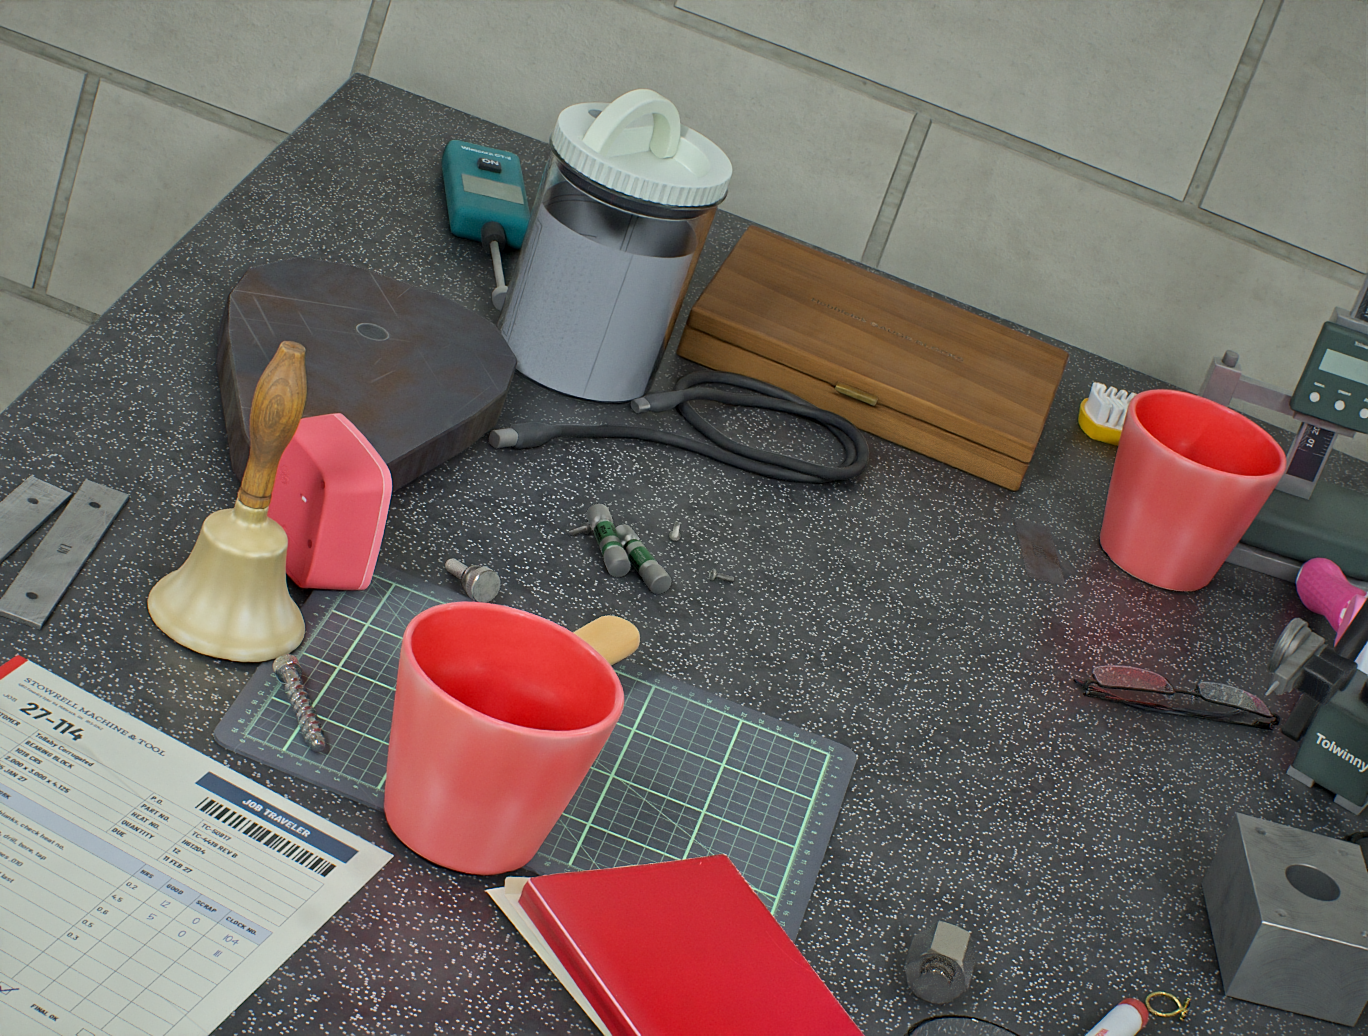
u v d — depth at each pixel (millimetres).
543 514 1843
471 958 1456
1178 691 1862
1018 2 2249
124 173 2453
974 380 2108
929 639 1857
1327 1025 1626
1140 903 1675
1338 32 2207
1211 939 1665
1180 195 2282
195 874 1444
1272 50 2223
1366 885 1662
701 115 2336
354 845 1504
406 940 1453
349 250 2070
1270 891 1626
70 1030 1321
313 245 2060
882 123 2308
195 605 1607
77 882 1411
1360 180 2247
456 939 1465
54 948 1365
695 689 1722
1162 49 2240
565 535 1830
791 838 1623
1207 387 2059
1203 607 2005
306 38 2376
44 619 1581
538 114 2362
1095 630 1932
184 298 1939
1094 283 2323
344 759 1560
